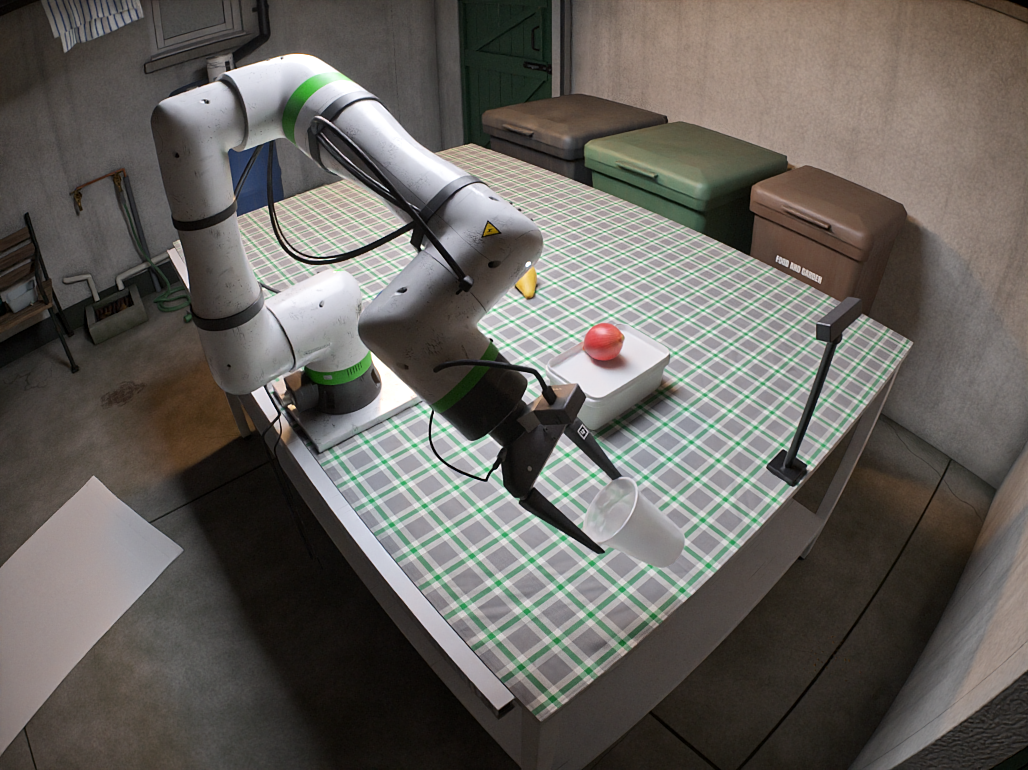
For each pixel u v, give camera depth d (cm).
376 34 358.3
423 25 375.7
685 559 89.0
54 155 260.0
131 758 129.5
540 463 72.2
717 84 244.0
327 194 209.3
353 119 72.0
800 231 180.8
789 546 166.9
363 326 66.1
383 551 92.0
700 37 237.9
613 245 170.7
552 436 74.3
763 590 155.7
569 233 176.9
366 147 71.4
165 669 156.6
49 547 188.9
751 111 237.2
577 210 190.3
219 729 143.0
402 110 402.9
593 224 181.9
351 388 112.8
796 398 117.5
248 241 181.8
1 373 282.8
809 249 182.9
